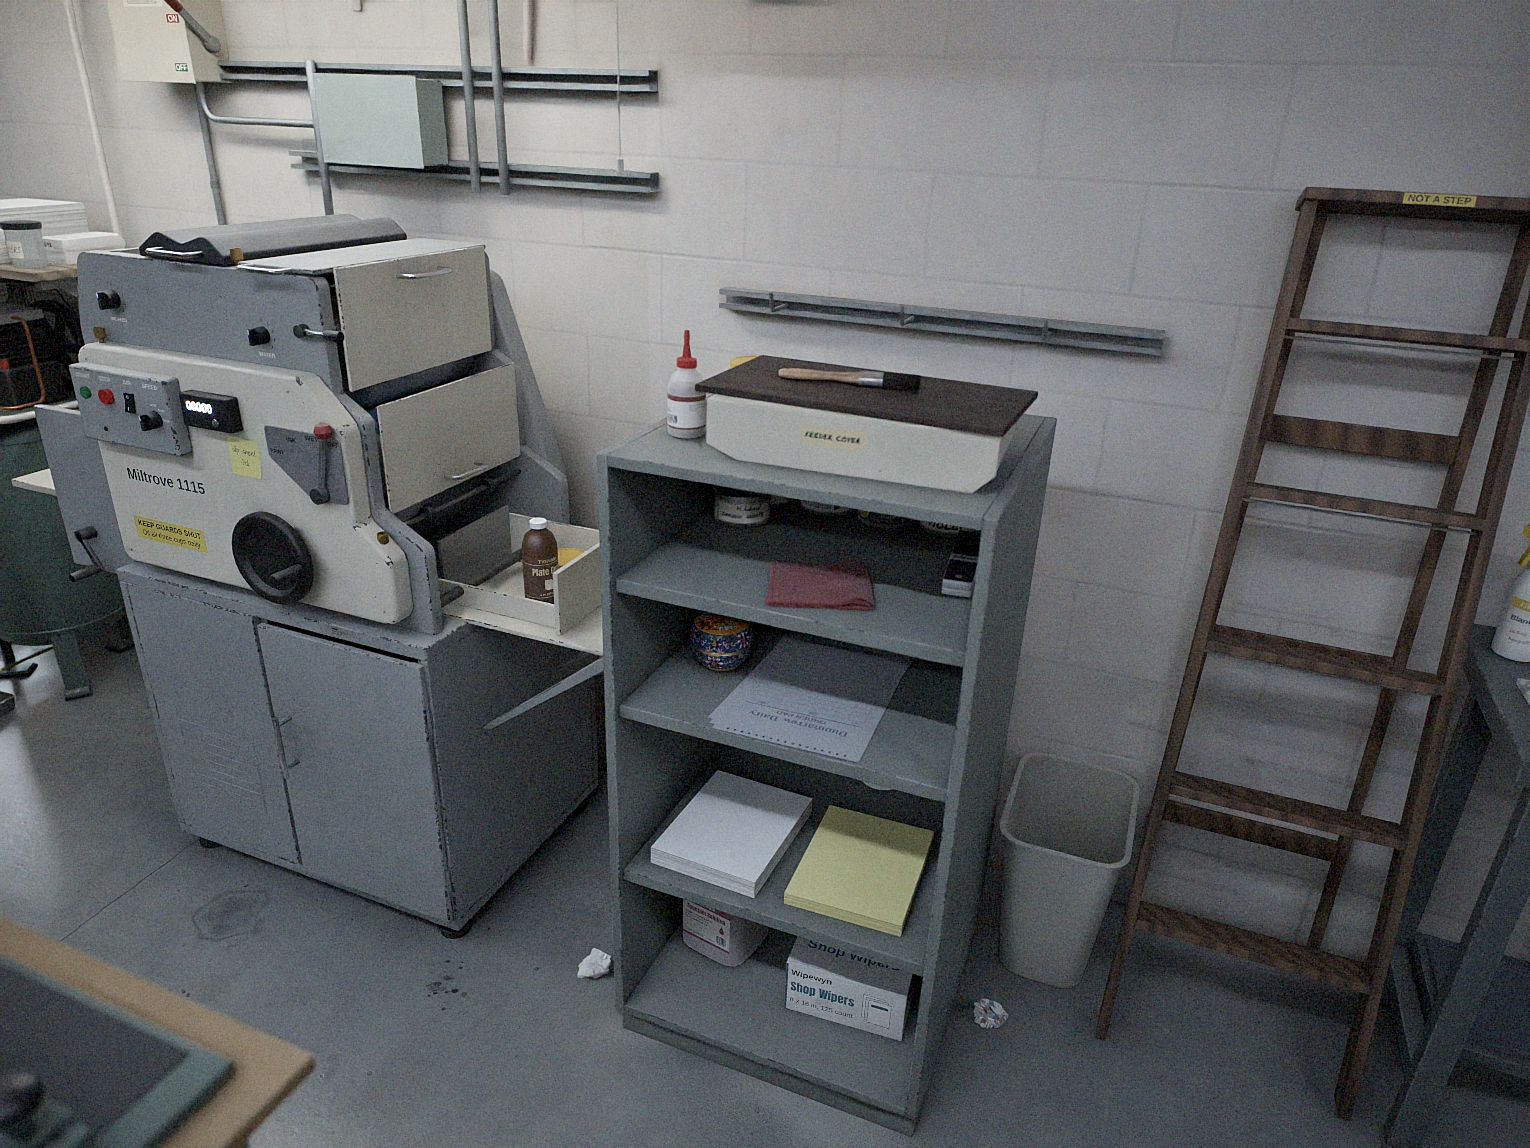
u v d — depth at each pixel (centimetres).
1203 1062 206.9
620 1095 195.4
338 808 222.7
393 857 221.7
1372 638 203.8
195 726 234.4
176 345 198.9
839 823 202.4
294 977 218.8
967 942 217.5
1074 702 233.7
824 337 224.3
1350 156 176.1
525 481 237.8
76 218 281.8
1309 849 221.8
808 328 224.9
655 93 218.6
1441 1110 198.6
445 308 210.3
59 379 290.0
